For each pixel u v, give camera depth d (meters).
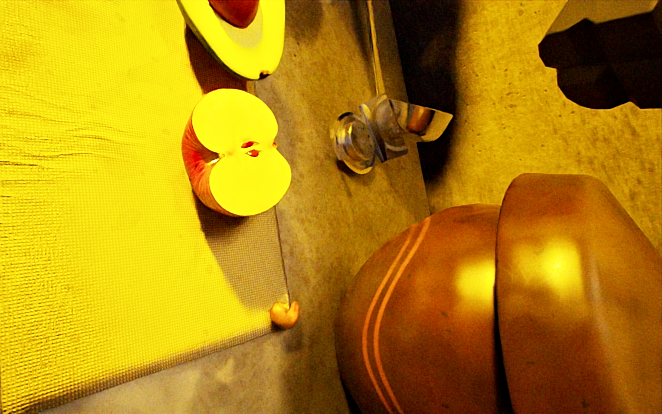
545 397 0.151
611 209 0.193
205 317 0.221
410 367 0.203
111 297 0.189
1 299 0.159
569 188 0.194
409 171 0.439
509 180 0.439
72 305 0.177
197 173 0.209
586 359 0.146
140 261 0.202
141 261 0.203
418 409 0.200
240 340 0.235
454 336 0.191
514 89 0.435
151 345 0.198
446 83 0.494
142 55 0.229
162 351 0.201
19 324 0.162
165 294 0.208
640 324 0.157
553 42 0.060
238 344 0.237
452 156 0.488
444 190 0.496
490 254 0.205
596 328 0.148
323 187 0.326
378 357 0.225
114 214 0.198
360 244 0.346
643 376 0.149
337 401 0.286
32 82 0.184
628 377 0.145
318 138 0.335
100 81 0.207
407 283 0.221
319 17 0.375
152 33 0.237
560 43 0.059
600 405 0.142
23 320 0.163
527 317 0.160
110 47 0.215
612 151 0.371
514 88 0.435
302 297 0.283
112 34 0.218
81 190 0.189
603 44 0.055
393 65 0.467
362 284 0.262
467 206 0.254
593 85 0.061
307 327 0.280
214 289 0.229
